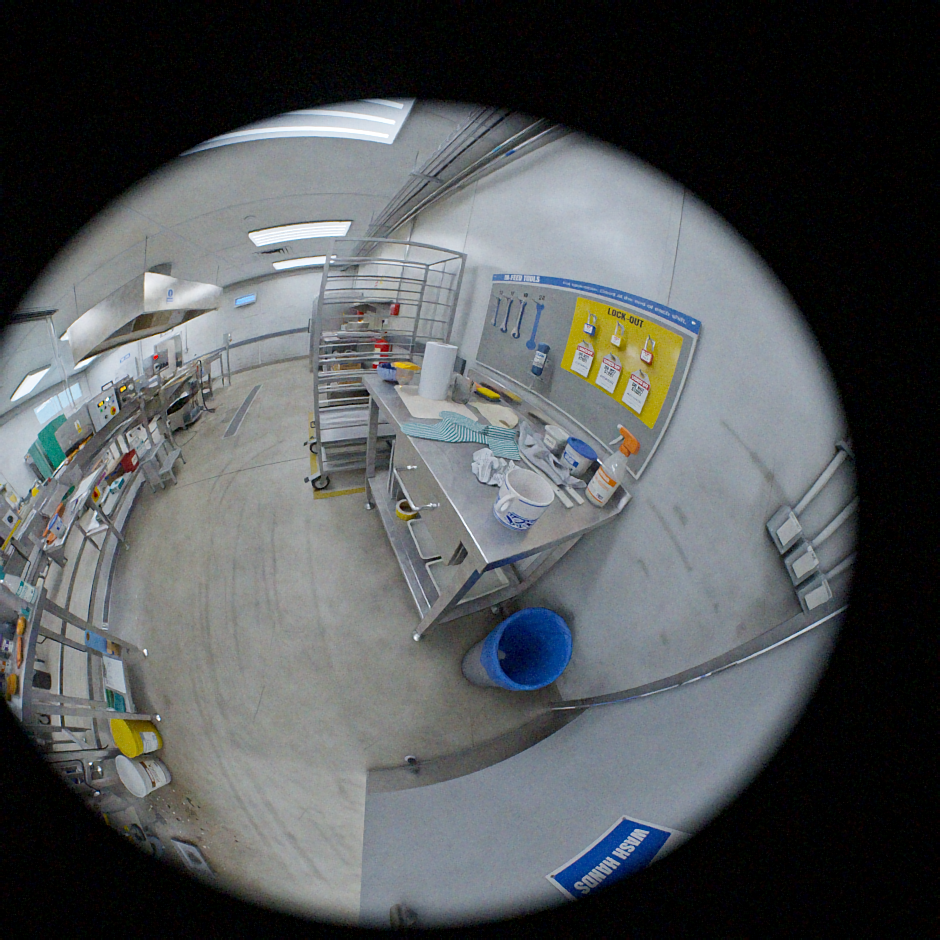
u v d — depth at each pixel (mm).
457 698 864
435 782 343
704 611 183
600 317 315
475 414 775
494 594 997
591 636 657
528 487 457
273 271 1993
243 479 1657
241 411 2506
